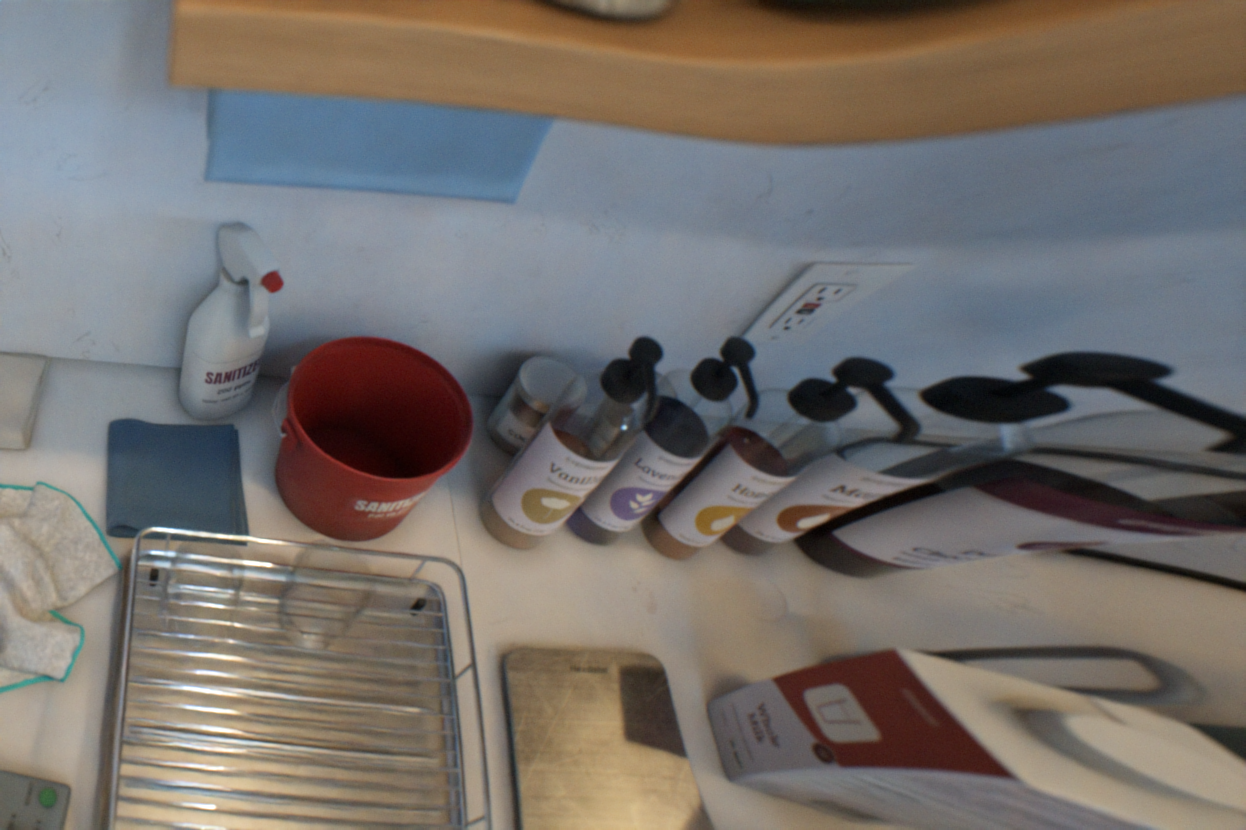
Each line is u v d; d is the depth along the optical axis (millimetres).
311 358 828
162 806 706
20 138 762
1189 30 329
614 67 340
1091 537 703
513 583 825
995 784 558
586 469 716
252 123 570
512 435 896
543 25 344
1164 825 543
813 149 654
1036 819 579
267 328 860
